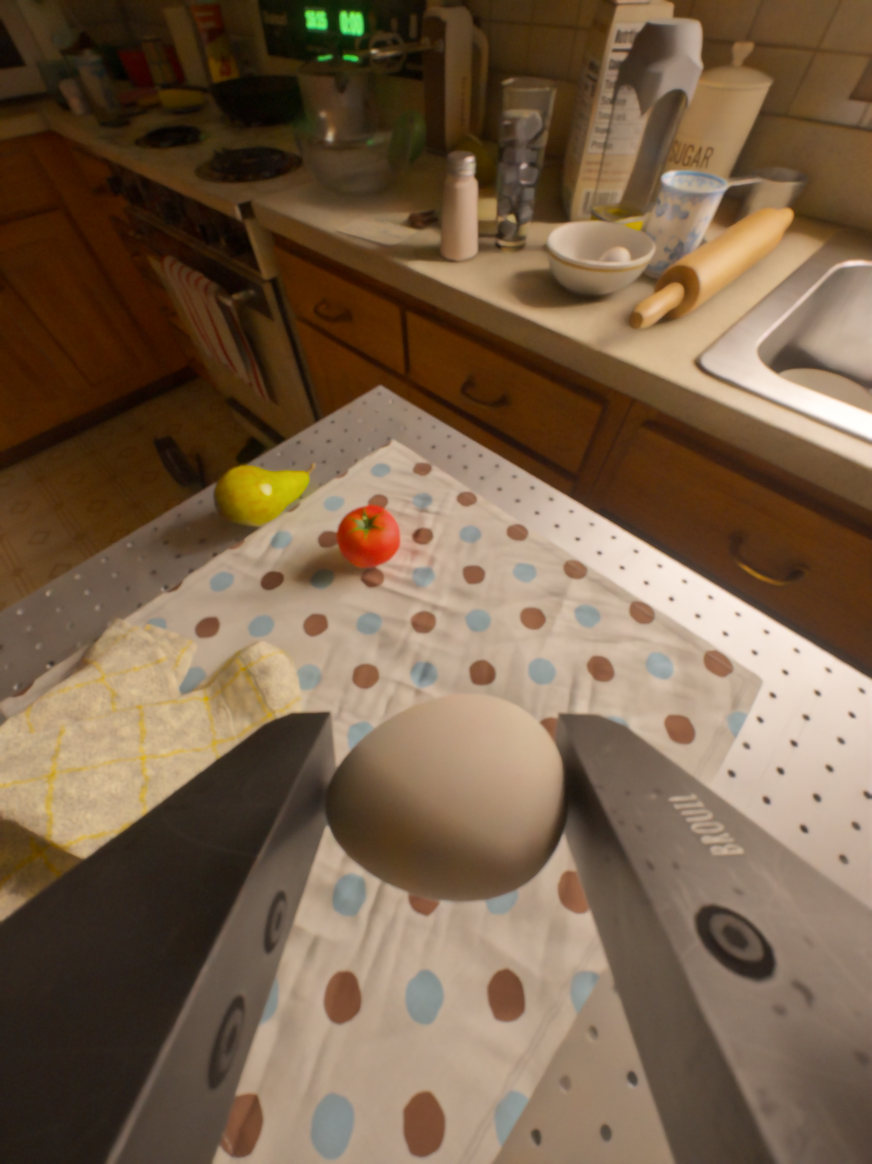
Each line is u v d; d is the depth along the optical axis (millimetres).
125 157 928
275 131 1016
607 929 67
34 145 1234
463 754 75
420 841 71
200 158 904
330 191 772
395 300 678
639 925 56
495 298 540
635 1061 208
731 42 622
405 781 75
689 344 475
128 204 1175
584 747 84
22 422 1592
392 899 244
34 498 1618
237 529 397
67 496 1620
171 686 299
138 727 262
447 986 223
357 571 368
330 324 836
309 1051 211
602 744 85
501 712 85
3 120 1158
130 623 344
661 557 372
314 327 903
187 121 1090
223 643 333
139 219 1095
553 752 83
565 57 764
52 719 253
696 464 481
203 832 64
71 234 1387
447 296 577
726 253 476
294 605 351
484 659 323
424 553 378
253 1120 199
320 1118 199
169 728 270
